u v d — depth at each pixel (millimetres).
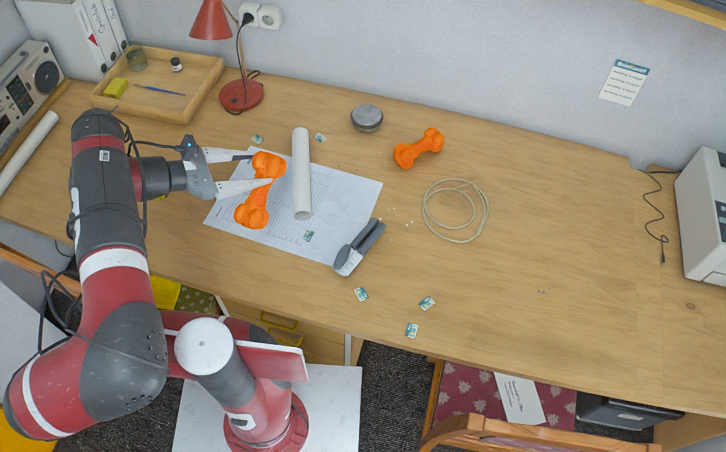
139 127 1519
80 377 474
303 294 1209
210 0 1217
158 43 1686
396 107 1584
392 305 1198
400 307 1195
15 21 1442
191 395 1171
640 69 1236
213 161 979
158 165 858
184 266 1243
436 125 1543
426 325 1170
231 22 1526
